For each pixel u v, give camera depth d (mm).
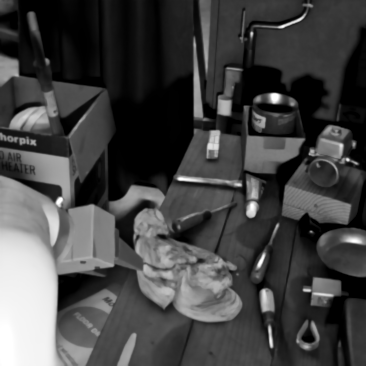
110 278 2806
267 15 2007
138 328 1241
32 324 492
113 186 3061
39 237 516
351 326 1153
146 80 2999
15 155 2471
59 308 2649
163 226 1437
